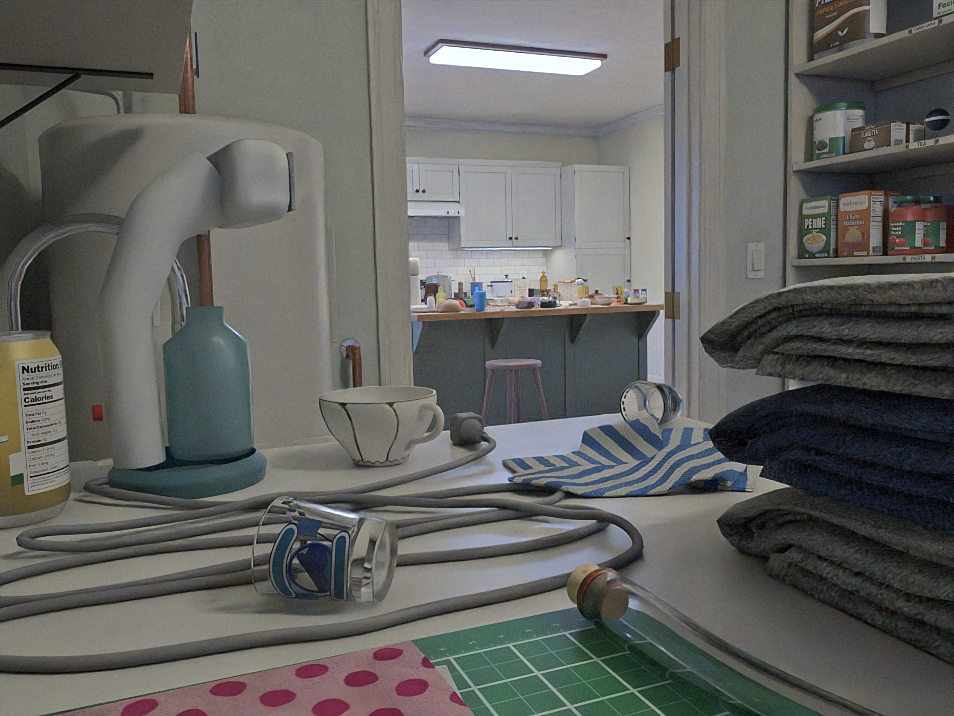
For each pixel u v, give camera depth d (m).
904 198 2.212
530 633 0.330
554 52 5.221
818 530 0.375
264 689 0.286
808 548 0.371
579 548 0.441
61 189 1.385
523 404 5.298
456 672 0.299
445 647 0.319
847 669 0.301
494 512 0.492
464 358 5.112
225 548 0.455
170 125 1.337
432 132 7.496
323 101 2.009
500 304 5.418
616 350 5.539
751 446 0.404
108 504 0.553
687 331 2.544
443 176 7.232
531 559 0.426
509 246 7.525
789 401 0.364
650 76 6.007
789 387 2.594
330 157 2.026
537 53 5.201
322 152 1.605
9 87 1.588
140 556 0.445
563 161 8.038
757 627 0.338
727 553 0.427
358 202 2.062
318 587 0.361
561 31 4.839
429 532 0.474
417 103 6.742
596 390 5.503
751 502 0.412
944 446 0.318
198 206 0.578
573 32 4.865
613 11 4.493
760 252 2.558
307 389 1.526
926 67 2.446
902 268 2.566
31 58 1.045
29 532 0.448
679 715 0.266
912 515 0.313
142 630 0.350
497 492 0.559
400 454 0.646
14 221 1.548
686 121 2.482
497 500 0.500
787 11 2.535
